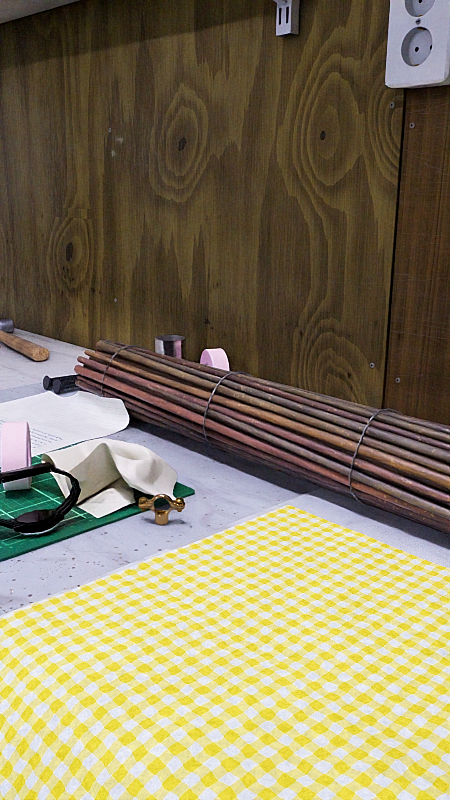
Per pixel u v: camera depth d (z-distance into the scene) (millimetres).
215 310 1181
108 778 397
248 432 807
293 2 952
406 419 694
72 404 1059
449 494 621
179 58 1139
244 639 505
